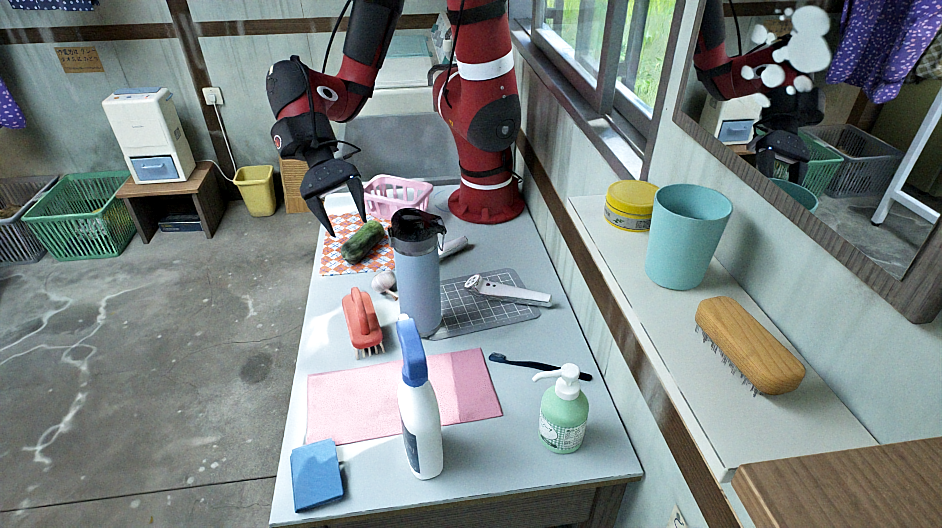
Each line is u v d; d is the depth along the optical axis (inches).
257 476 65.08
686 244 18.45
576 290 41.78
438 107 45.51
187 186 101.28
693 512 25.90
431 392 28.13
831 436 14.77
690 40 21.14
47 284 95.97
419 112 77.97
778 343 15.85
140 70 101.58
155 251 104.27
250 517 60.92
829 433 14.85
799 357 17.18
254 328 86.38
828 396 15.90
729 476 14.17
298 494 29.30
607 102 36.34
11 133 105.05
